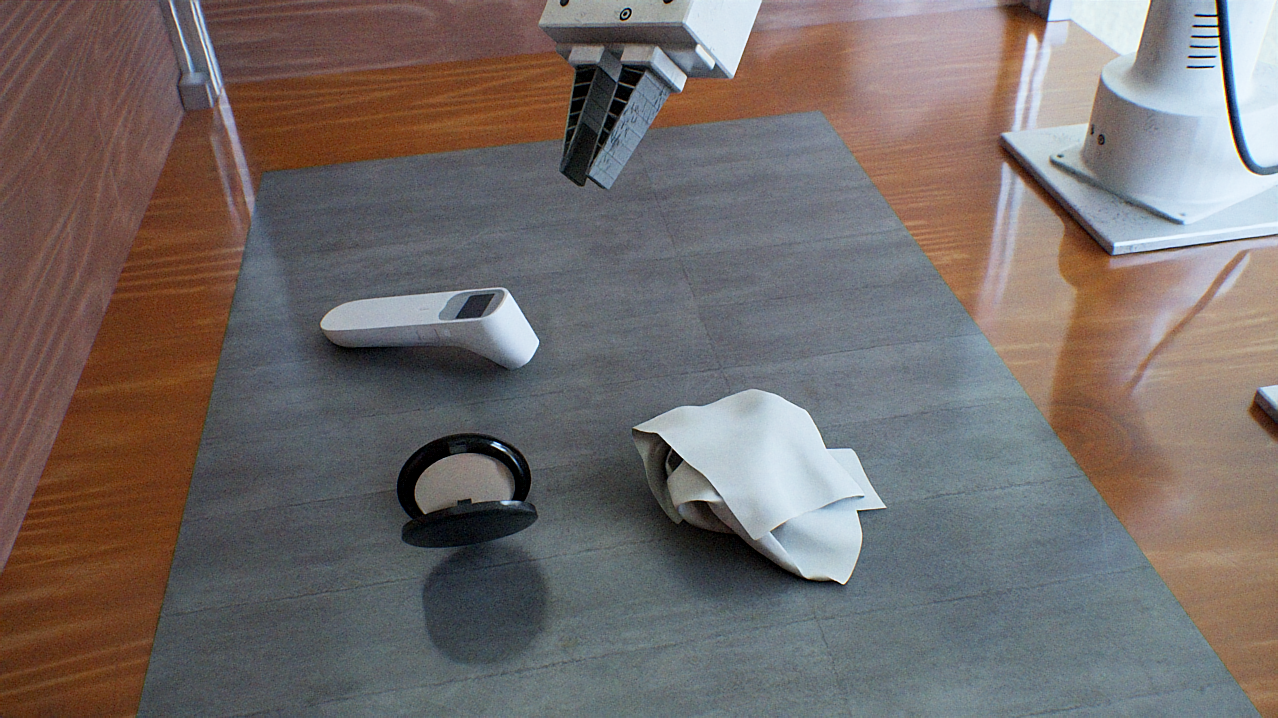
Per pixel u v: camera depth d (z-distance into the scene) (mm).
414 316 690
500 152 948
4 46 666
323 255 821
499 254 812
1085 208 815
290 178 924
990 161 902
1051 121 957
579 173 628
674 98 1026
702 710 492
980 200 851
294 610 547
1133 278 756
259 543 585
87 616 550
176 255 831
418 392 684
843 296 751
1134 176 811
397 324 687
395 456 637
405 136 983
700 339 717
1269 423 632
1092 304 733
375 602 549
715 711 491
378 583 559
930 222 827
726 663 511
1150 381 666
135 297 786
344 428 659
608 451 633
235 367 712
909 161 907
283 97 1063
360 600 551
